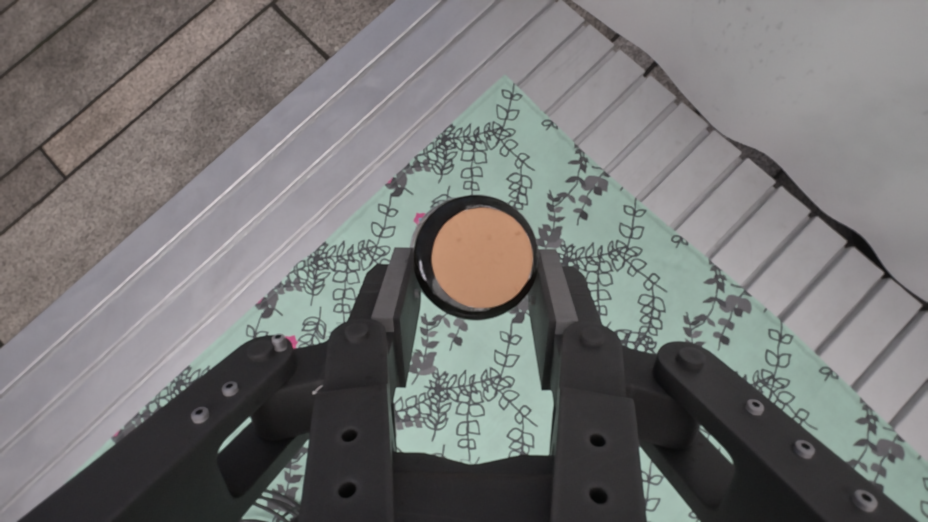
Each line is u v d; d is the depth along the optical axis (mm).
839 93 471
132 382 592
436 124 635
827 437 547
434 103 641
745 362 565
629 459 66
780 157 596
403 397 575
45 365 600
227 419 80
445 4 666
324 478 63
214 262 627
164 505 71
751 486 74
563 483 63
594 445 71
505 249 103
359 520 58
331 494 61
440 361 580
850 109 478
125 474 69
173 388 588
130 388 596
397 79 649
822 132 522
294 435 98
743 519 77
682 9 544
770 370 563
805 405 554
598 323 101
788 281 581
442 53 666
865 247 1283
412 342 127
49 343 605
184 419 78
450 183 619
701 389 84
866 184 517
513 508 66
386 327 106
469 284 104
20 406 593
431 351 583
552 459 74
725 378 87
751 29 483
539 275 120
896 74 420
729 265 587
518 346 580
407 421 570
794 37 450
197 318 603
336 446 68
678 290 583
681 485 91
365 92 648
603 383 86
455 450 562
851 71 442
